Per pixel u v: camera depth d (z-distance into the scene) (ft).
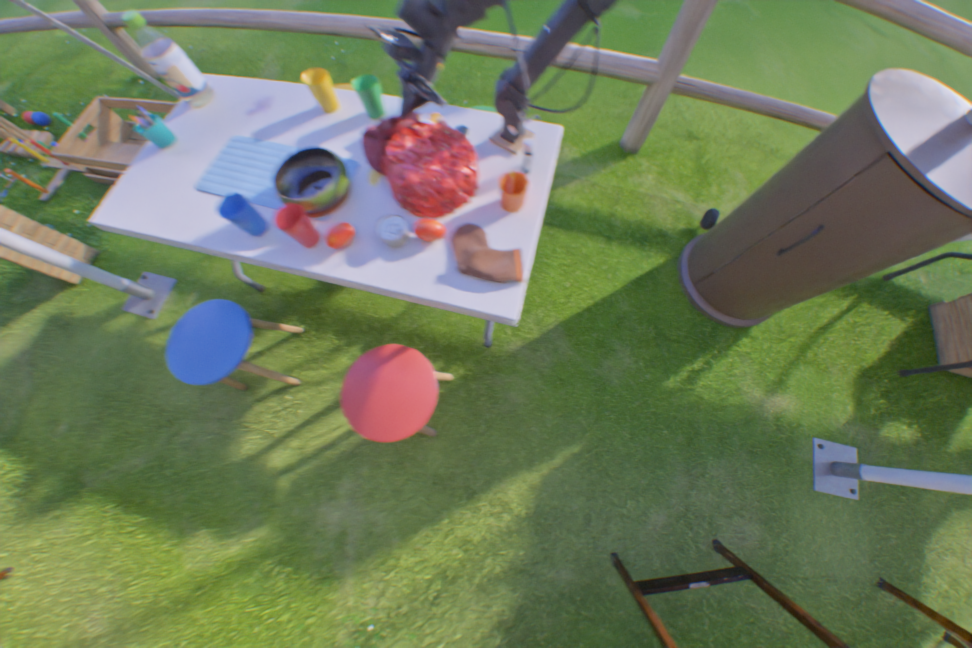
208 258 4.197
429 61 1.834
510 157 2.488
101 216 2.333
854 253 2.281
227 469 3.391
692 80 3.687
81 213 4.464
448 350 3.818
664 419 3.587
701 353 3.825
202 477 3.360
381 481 3.377
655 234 4.336
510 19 1.469
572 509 3.305
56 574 2.999
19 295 4.036
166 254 4.221
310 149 2.254
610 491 3.358
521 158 2.485
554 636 2.953
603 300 4.029
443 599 3.048
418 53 1.809
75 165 4.278
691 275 3.938
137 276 4.117
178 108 2.699
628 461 3.450
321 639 2.923
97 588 2.982
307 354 3.790
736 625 2.960
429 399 2.669
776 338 3.889
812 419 3.583
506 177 2.203
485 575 3.116
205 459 3.418
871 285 4.140
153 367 3.731
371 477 3.388
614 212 4.440
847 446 3.470
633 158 4.659
